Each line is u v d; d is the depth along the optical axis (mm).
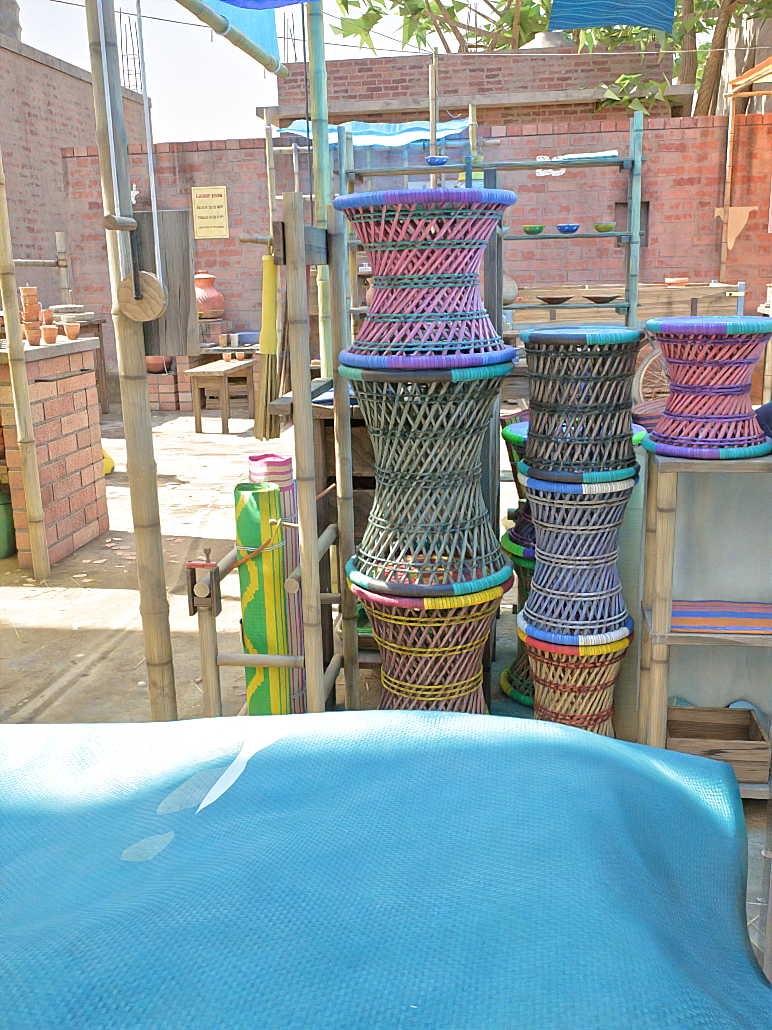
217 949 381
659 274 8022
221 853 501
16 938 407
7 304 3535
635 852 485
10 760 729
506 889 430
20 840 619
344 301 2263
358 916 420
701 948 451
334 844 497
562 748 598
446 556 2306
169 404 8354
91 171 8493
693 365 1835
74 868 553
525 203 8038
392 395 1943
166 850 536
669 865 518
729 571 2103
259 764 623
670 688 2158
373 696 2672
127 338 1930
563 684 2080
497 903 419
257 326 8608
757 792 1962
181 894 434
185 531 4437
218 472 5730
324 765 614
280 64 2935
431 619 2037
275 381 1983
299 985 357
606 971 356
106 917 419
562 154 7908
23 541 3885
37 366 3823
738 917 531
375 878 460
